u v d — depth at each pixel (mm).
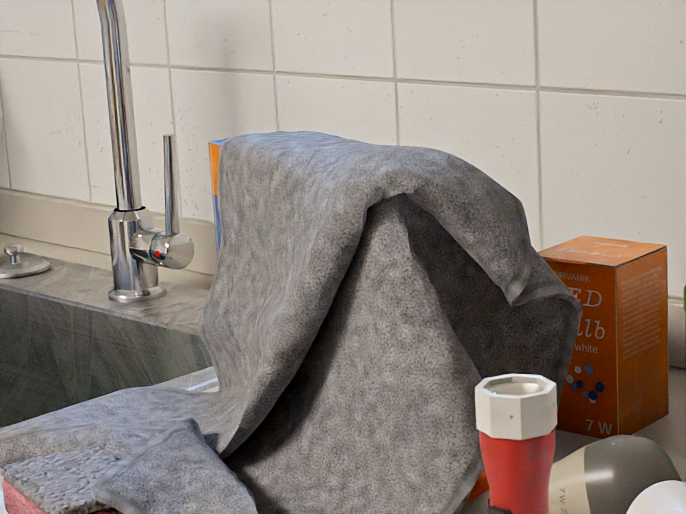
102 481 907
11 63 1729
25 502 926
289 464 971
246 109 1470
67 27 1643
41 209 1729
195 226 1545
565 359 970
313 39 1389
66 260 1645
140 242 1428
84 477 932
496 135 1264
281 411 1006
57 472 944
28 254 1665
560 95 1211
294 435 981
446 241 929
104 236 1656
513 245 905
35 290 1514
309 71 1401
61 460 964
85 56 1631
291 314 939
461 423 874
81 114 1656
